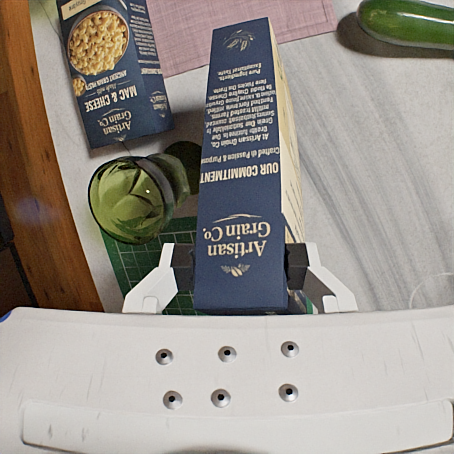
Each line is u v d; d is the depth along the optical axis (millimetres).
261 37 220
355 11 316
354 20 320
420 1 266
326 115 366
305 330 115
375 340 111
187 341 113
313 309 460
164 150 432
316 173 393
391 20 271
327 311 130
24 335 112
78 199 496
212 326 118
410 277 408
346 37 330
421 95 330
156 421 94
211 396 99
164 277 147
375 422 92
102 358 107
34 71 1623
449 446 80
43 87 443
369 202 389
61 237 1984
